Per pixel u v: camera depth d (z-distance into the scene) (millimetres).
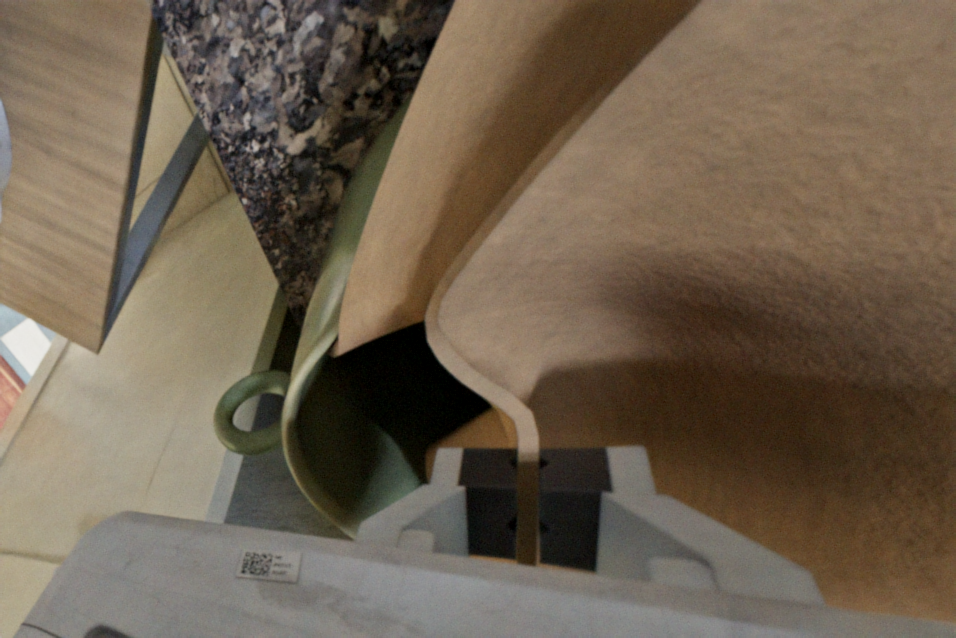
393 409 219
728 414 100
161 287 1107
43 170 397
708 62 57
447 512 96
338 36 194
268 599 84
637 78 61
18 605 724
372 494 199
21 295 538
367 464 205
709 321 91
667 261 80
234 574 93
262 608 83
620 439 126
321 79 207
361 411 215
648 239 78
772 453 95
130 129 333
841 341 76
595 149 69
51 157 383
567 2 85
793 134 59
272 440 182
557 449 93
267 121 229
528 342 109
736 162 64
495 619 64
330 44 197
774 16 53
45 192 413
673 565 66
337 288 139
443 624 66
